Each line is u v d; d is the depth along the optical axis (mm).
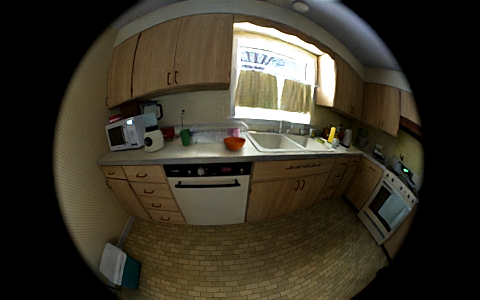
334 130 972
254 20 434
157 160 574
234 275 598
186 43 480
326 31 391
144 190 689
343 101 850
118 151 652
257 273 612
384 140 700
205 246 846
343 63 602
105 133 558
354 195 1043
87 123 284
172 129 986
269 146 1184
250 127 1198
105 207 473
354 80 703
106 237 325
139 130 678
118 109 697
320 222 1033
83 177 257
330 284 283
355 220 861
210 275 576
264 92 1037
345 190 1248
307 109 1195
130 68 432
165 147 739
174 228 967
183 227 1005
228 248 853
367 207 727
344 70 650
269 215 1030
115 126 552
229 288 475
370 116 814
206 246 848
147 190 693
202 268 628
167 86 625
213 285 488
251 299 372
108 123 582
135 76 493
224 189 780
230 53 587
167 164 621
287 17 377
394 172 383
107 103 485
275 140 1166
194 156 617
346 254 502
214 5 281
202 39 489
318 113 1234
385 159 608
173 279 448
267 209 968
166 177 678
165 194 733
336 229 866
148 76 537
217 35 489
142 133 725
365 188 852
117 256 240
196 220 926
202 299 338
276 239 933
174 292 326
